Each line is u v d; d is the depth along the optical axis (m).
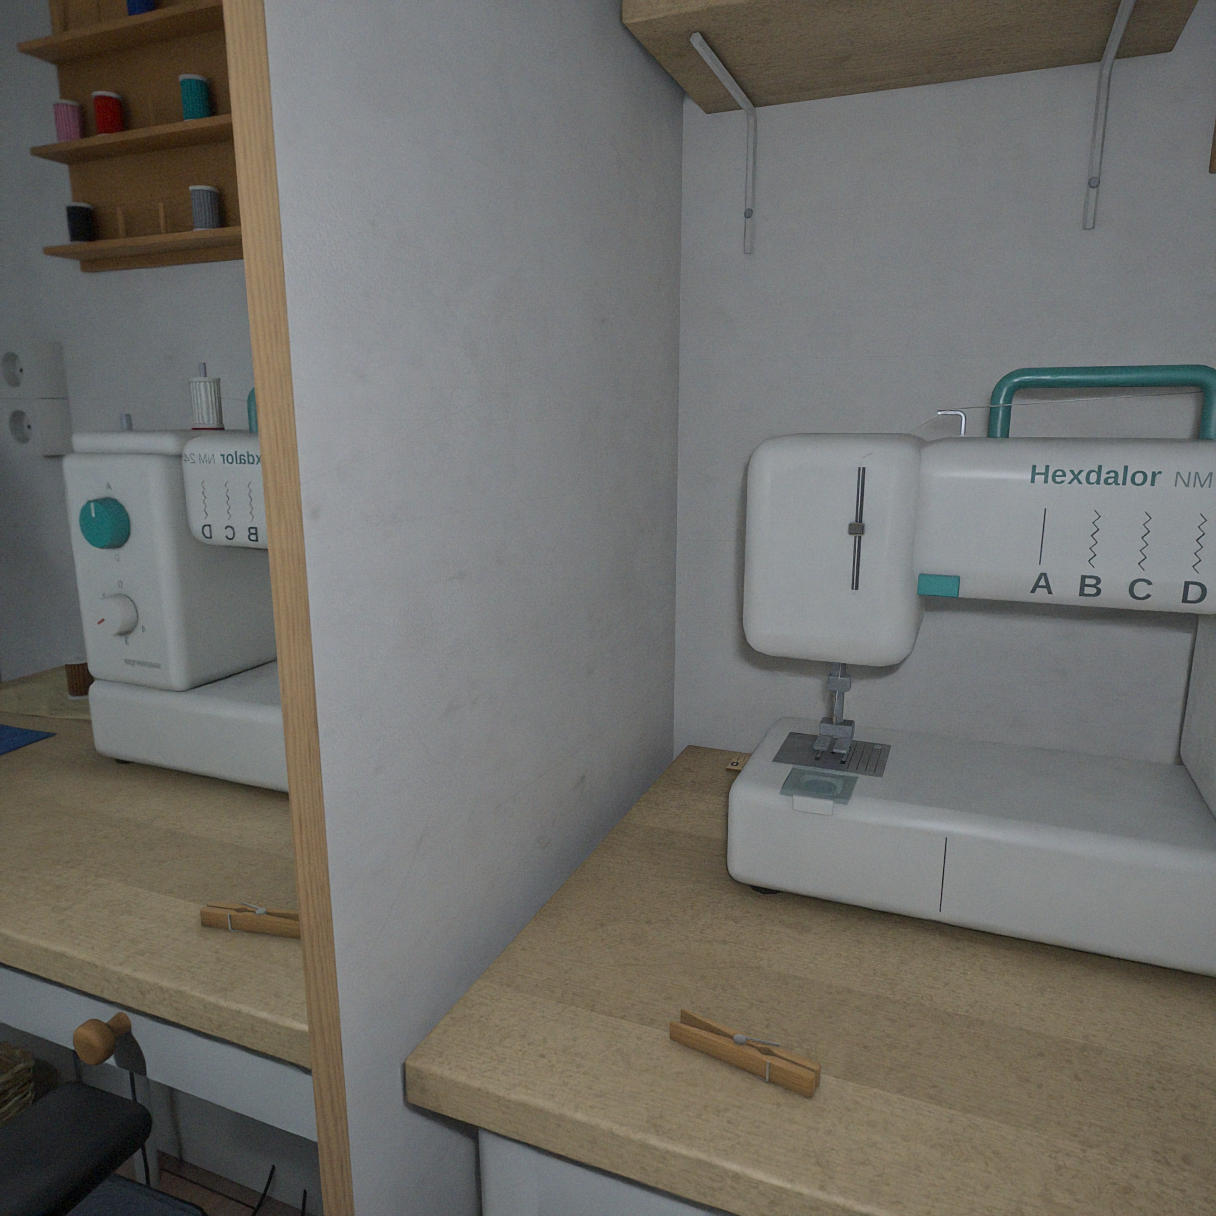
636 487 0.707
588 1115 0.388
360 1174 0.433
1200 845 0.471
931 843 0.511
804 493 0.514
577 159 0.563
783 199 0.721
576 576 0.613
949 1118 0.386
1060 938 0.494
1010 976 0.483
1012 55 0.611
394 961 0.445
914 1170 0.359
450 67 0.428
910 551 0.504
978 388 0.694
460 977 0.508
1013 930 0.503
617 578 0.685
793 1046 0.430
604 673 0.676
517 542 0.530
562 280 0.557
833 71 0.638
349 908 0.408
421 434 0.430
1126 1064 0.417
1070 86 0.633
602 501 0.645
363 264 0.381
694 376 0.777
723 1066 0.417
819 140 0.702
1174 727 0.688
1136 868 0.471
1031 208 0.656
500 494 0.506
